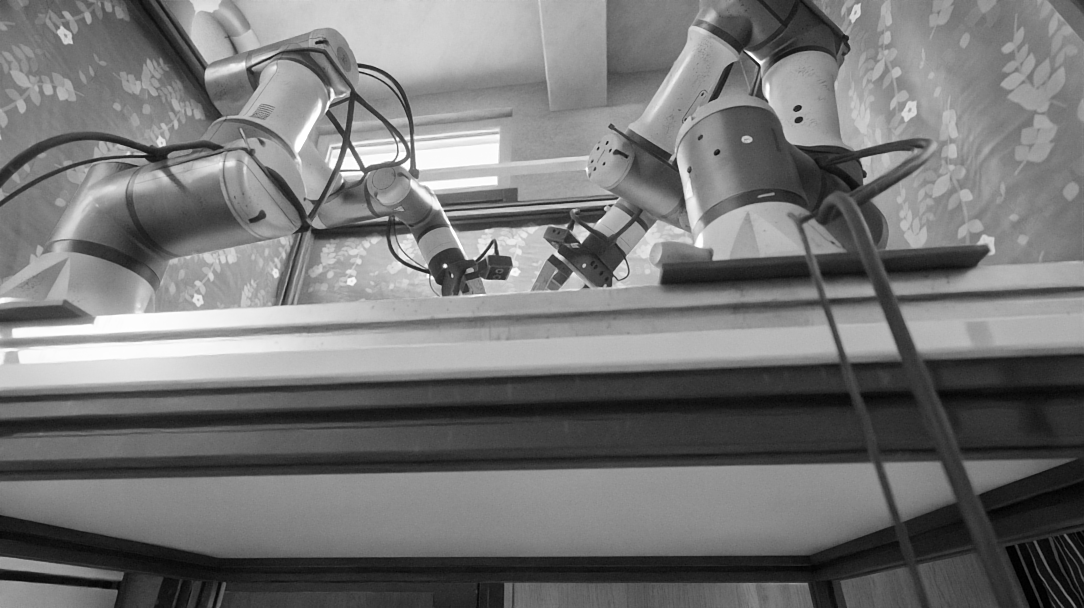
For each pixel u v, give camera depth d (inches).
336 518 28.19
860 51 33.67
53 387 13.09
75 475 13.53
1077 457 11.42
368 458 11.96
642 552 39.12
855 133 35.33
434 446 11.57
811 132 20.89
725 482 20.73
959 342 11.00
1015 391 11.10
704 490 21.92
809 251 10.44
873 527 29.15
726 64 23.18
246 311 14.13
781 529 29.97
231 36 88.82
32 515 28.19
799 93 21.82
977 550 7.28
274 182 18.84
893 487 21.20
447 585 57.98
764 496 22.79
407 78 98.96
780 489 21.65
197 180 17.86
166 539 35.45
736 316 12.41
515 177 87.60
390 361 12.31
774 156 16.53
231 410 12.60
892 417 10.77
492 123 98.01
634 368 11.84
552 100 92.55
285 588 59.90
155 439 12.43
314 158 29.87
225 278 50.63
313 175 30.24
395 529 31.11
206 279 48.33
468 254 61.36
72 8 36.66
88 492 23.25
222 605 59.60
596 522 28.55
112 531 32.68
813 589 39.46
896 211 31.05
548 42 83.44
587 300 13.09
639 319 12.97
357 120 100.25
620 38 91.94
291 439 12.03
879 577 44.18
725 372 11.66
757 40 22.79
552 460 12.18
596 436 11.27
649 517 27.18
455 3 87.05
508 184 89.69
